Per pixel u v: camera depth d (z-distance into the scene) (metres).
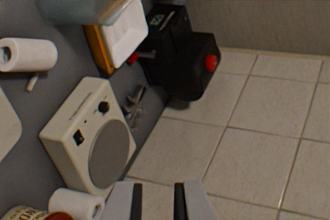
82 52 0.831
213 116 1.045
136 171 0.965
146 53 0.947
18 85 0.706
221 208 0.863
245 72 1.137
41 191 0.757
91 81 0.818
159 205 0.892
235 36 1.202
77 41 0.818
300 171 0.893
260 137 0.974
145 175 0.953
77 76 0.822
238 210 0.853
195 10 1.199
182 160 0.965
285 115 1.008
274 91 1.070
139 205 0.102
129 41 0.892
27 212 0.691
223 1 1.152
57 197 0.771
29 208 0.704
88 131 0.774
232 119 1.027
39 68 0.690
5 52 0.667
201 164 0.949
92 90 0.799
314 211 0.824
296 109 1.015
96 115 0.791
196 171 0.938
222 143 0.980
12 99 0.697
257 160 0.931
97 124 0.794
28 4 0.716
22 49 0.652
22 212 0.691
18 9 0.700
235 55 1.194
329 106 1.005
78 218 0.748
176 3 1.124
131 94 0.972
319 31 1.104
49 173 0.771
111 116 0.828
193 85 0.975
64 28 0.788
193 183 0.113
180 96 1.017
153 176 0.947
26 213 0.689
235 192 0.884
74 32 0.810
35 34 0.731
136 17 0.906
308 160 0.909
